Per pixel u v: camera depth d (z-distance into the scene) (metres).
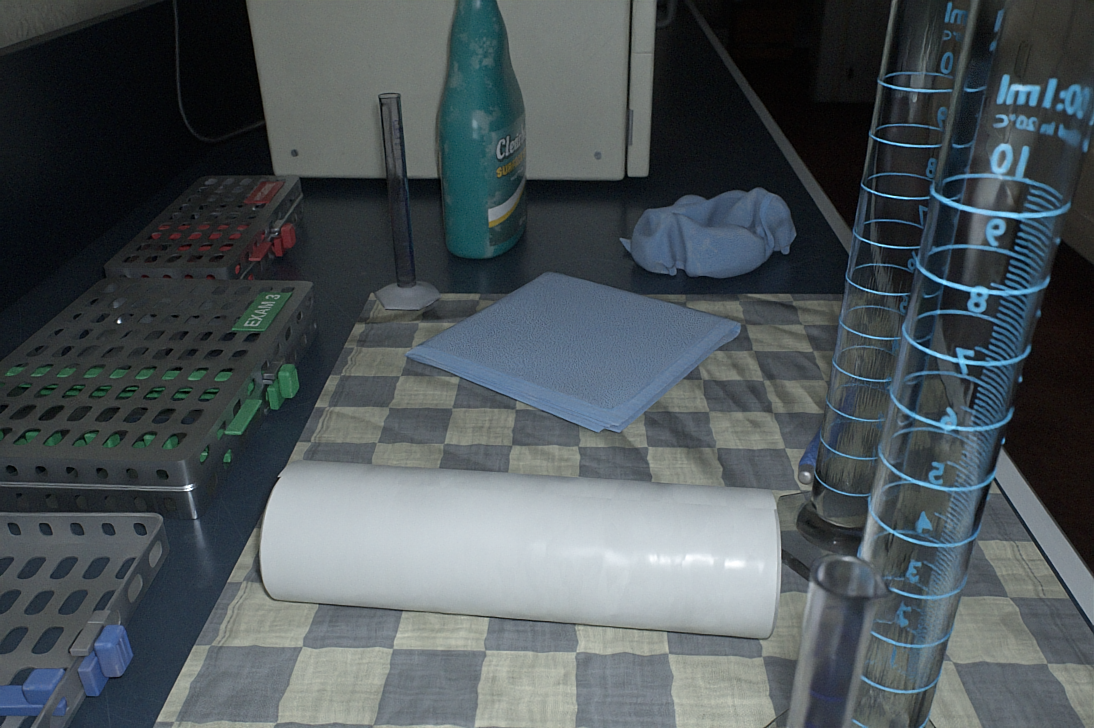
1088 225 2.746
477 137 0.665
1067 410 2.132
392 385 0.546
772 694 0.344
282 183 0.774
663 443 0.490
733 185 0.871
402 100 0.826
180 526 0.434
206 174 0.914
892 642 0.265
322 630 0.374
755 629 0.346
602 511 0.353
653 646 0.365
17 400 0.470
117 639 0.340
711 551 0.341
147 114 0.846
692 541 0.343
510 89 0.689
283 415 0.519
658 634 0.370
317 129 0.843
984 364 0.219
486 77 0.663
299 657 0.361
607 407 0.497
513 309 0.605
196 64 0.951
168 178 0.889
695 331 0.575
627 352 0.551
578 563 0.345
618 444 0.489
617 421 0.486
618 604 0.346
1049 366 2.313
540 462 0.475
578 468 0.470
